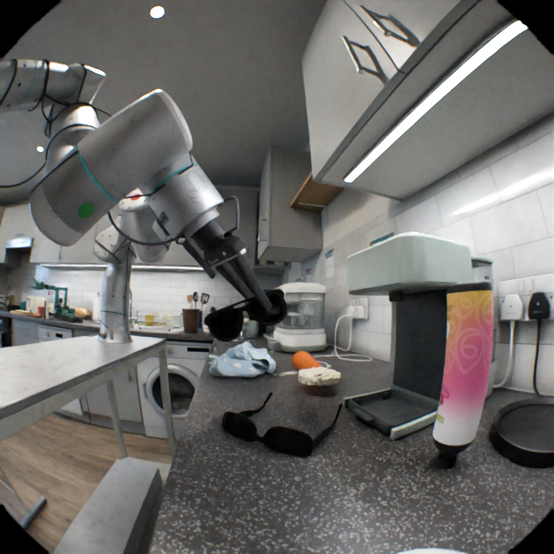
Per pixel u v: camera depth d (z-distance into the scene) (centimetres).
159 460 111.2
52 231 16.5
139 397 141.8
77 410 121.6
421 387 33.0
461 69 15.7
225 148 169.6
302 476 19.1
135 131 17.1
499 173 30.8
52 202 15.1
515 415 16.7
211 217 32.1
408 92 25.5
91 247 164.8
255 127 145.5
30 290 164.4
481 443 16.4
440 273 26.2
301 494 15.9
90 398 128.5
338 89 41.3
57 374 28.1
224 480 17.8
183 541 8.2
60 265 167.7
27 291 162.8
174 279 211.1
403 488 14.2
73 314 145.6
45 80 12.5
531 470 6.6
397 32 17.8
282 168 138.1
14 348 31.2
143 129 17.5
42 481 40.0
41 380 22.9
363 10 17.9
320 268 138.1
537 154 19.4
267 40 71.1
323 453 23.7
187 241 44.0
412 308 38.1
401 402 36.2
